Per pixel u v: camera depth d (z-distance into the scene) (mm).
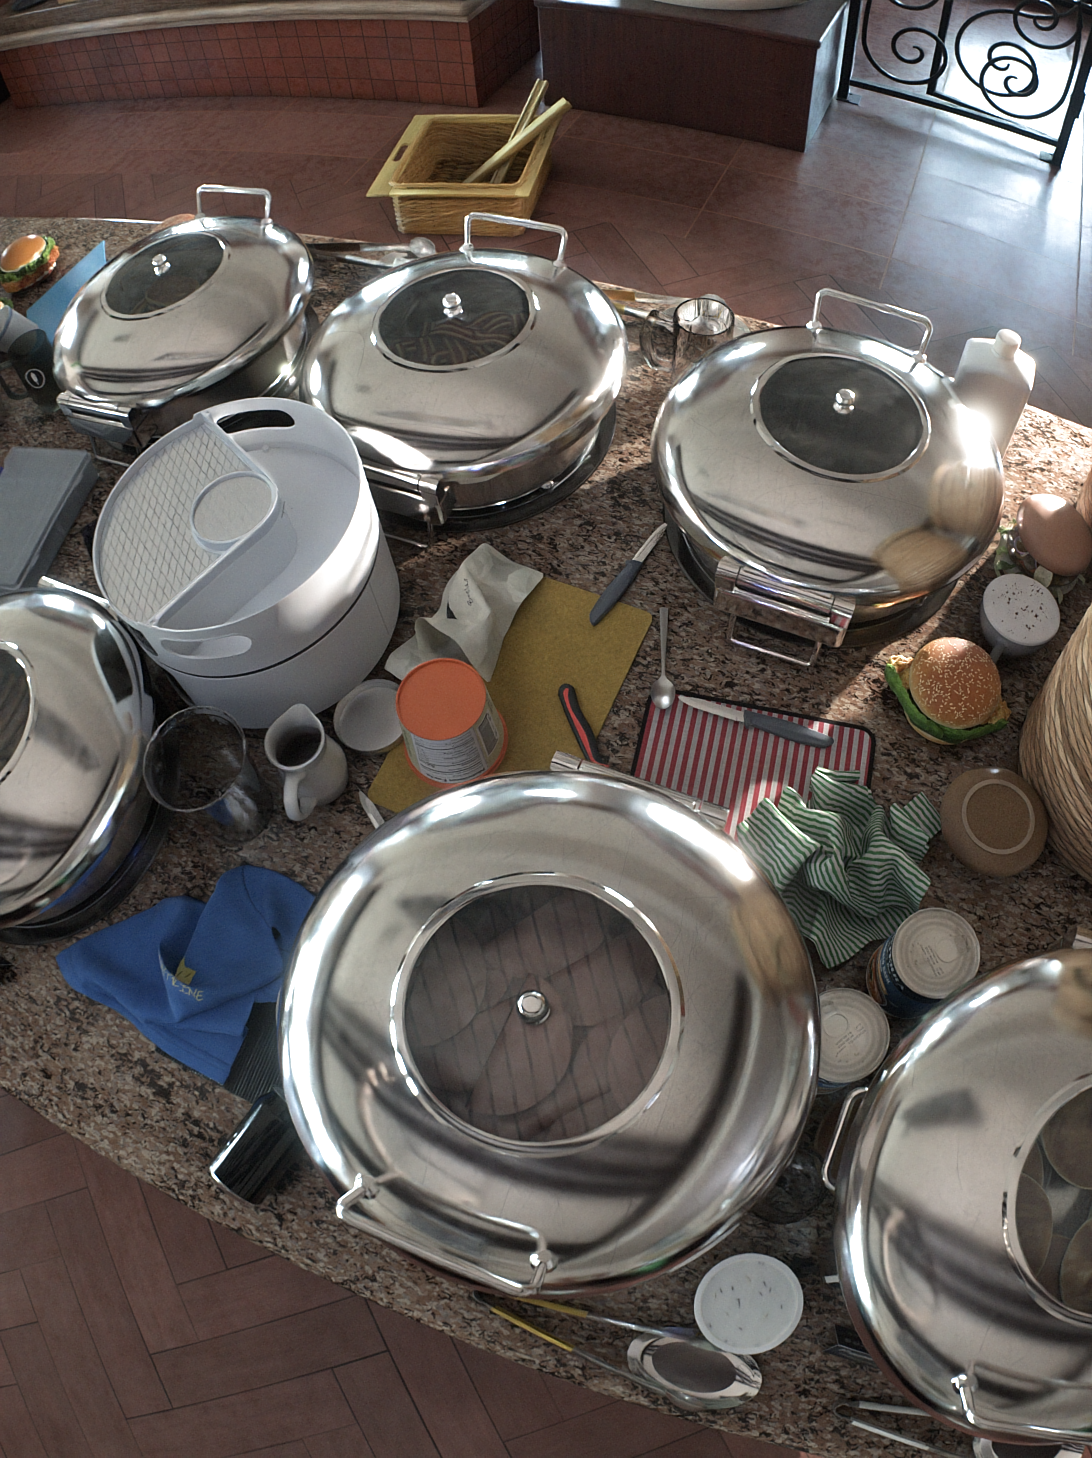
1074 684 918
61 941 1022
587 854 743
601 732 1124
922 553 1029
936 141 3162
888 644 1168
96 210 3111
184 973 984
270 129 3269
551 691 1142
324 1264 883
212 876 1056
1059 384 2595
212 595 973
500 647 1149
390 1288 874
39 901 905
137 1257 1669
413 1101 664
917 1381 606
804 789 1089
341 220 2944
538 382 1115
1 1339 1561
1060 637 1172
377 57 3120
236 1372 1578
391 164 2788
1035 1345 580
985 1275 605
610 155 3069
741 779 1095
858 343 1135
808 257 2811
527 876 729
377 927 724
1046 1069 666
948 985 890
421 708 1012
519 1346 851
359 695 1147
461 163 3053
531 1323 861
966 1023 711
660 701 1128
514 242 2850
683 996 693
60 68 3400
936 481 1041
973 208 2966
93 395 1190
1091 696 875
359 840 1074
